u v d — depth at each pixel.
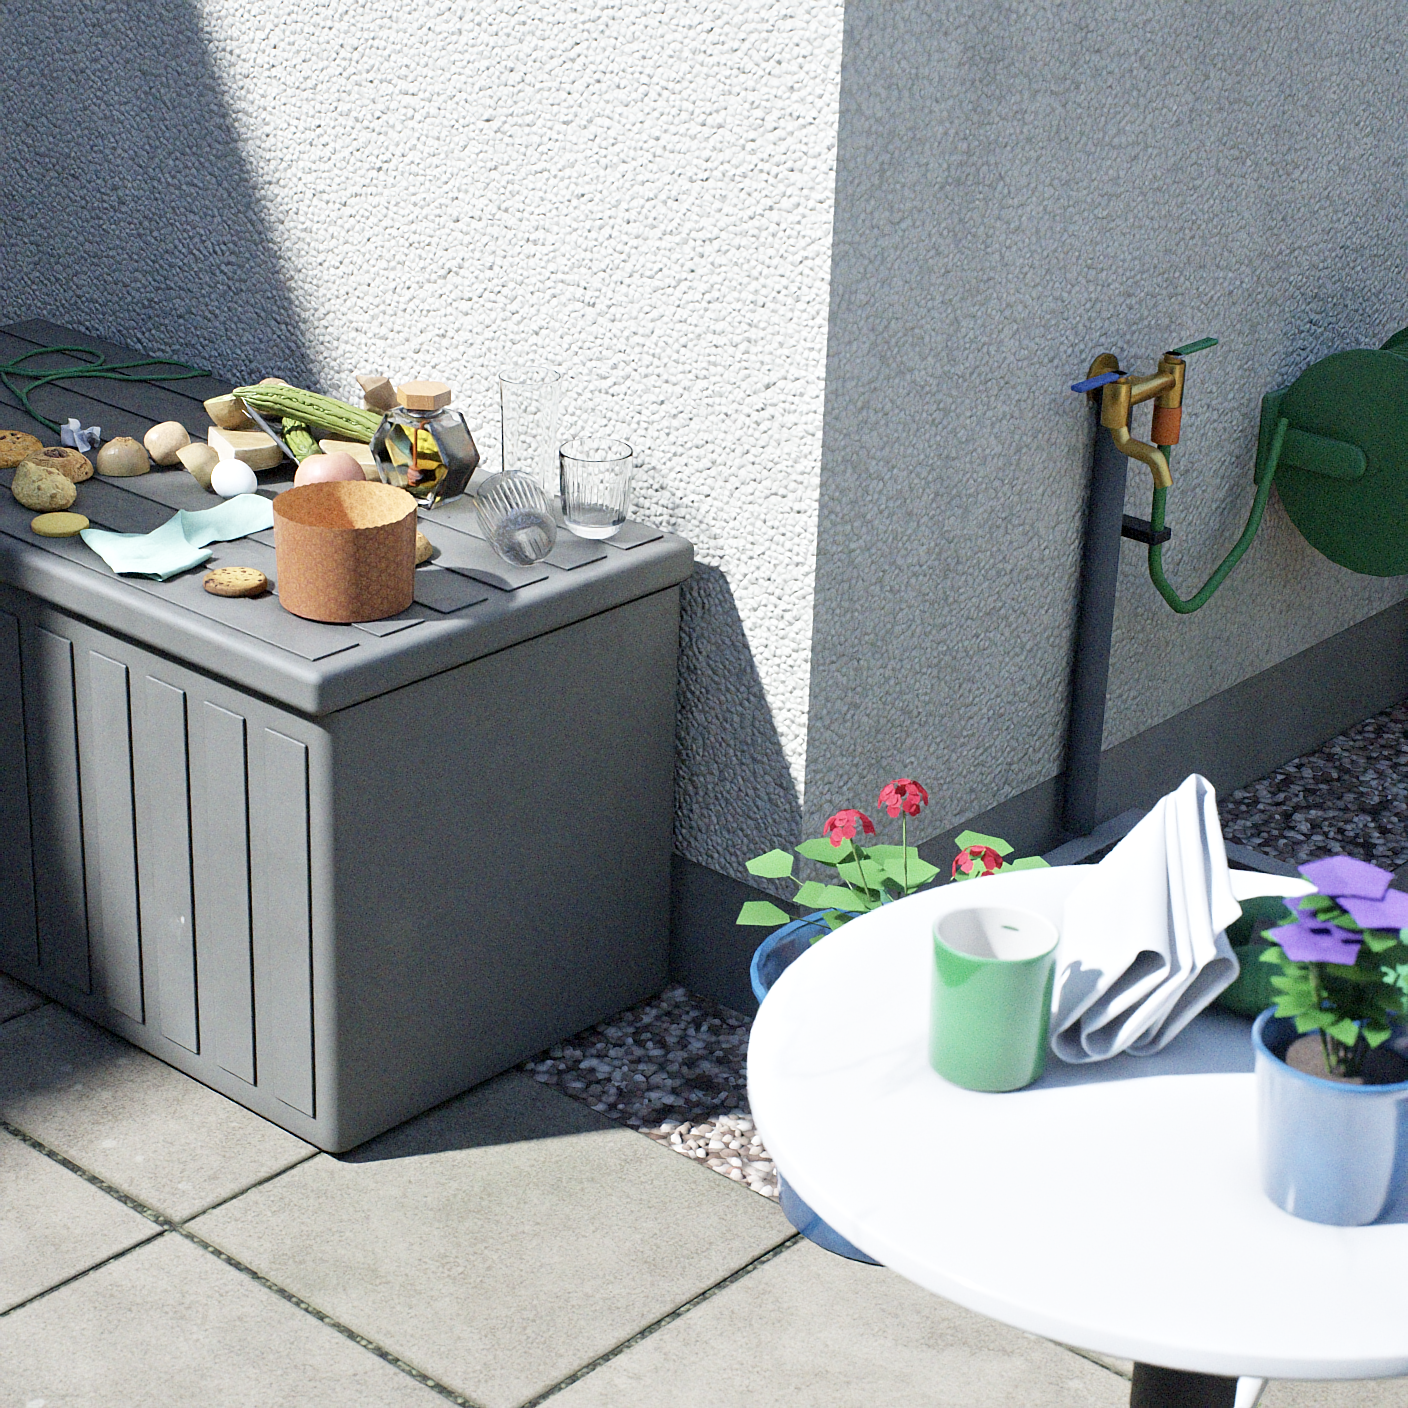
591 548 3.203
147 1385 2.763
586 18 3.173
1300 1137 1.737
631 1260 2.975
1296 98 3.640
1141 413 3.581
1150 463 3.397
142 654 3.078
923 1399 2.784
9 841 3.340
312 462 3.199
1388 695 4.323
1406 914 1.690
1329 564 4.058
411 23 3.351
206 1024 3.188
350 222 3.512
